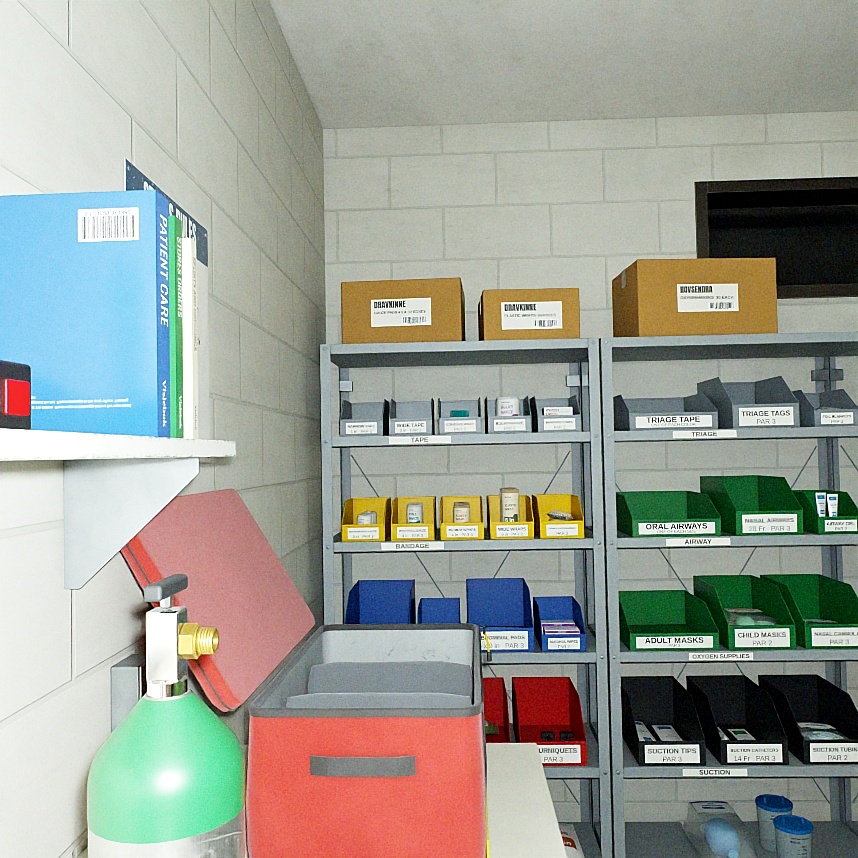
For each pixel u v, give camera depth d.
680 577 3.017
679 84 2.798
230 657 1.159
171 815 0.554
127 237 0.821
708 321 2.654
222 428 1.706
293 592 1.611
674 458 3.031
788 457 3.015
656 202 3.064
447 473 3.062
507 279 3.077
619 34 2.453
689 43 2.516
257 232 2.046
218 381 1.685
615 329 2.931
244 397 1.888
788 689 2.930
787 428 2.577
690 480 3.027
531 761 1.575
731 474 3.021
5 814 0.872
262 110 2.127
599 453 2.594
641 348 2.651
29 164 0.950
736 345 2.622
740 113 3.050
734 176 3.056
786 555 3.004
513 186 3.087
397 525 2.626
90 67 1.116
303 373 2.621
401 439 2.622
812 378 3.007
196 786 0.563
